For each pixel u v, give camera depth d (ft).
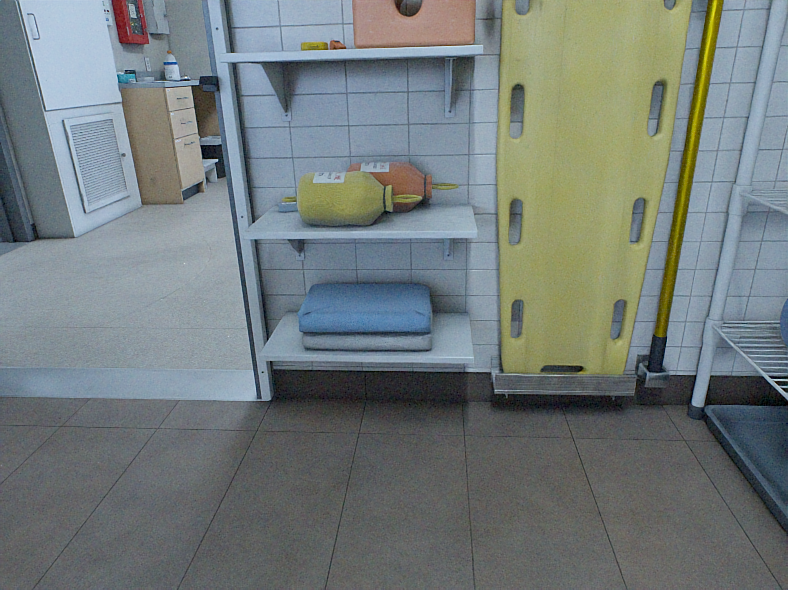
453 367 5.560
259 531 4.158
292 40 4.531
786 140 4.539
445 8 3.688
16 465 4.942
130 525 4.248
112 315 7.961
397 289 4.984
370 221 4.289
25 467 4.913
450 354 4.560
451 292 5.256
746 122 4.510
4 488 4.669
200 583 3.749
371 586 3.691
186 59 17.720
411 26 3.730
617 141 4.375
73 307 8.275
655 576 3.702
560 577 3.716
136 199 14.222
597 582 3.672
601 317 4.898
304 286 5.349
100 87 12.621
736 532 4.026
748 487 4.443
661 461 4.757
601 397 5.551
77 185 11.899
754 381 5.361
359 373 5.652
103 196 12.746
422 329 4.496
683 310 5.154
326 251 5.195
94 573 3.848
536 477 4.617
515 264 4.787
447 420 5.390
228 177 4.958
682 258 4.970
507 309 4.938
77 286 9.095
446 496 4.442
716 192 4.734
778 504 4.044
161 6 16.579
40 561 3.956
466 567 3.810
